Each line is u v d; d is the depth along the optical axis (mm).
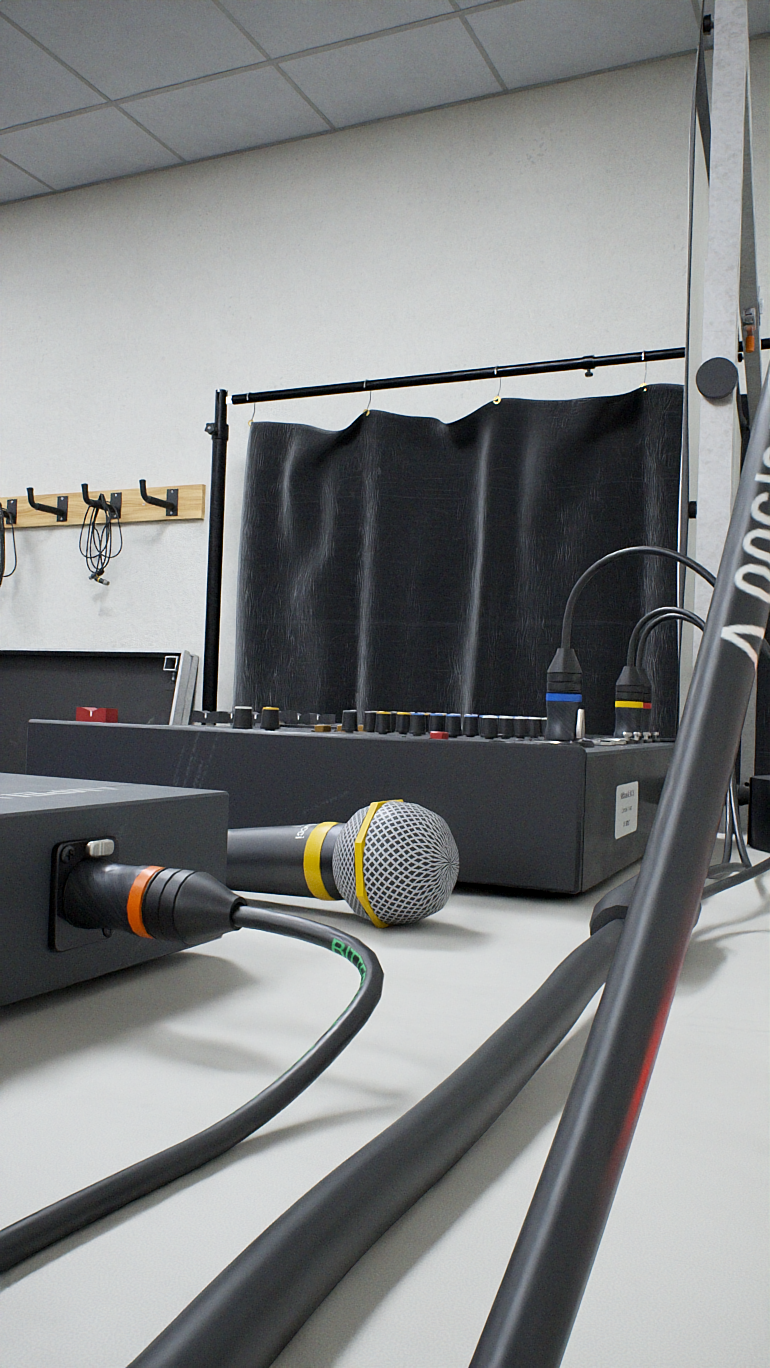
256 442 3334
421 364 3418
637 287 3131
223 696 3695
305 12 2967
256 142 3669
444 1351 151
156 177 3892
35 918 296
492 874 507
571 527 2892
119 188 3963
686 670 1077
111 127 3606
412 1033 296
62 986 307
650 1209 196
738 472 2081
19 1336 151
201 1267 171
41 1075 253
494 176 3332
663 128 3114
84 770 608
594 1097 103
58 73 3302
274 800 557
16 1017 298
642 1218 192
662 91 3118
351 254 3539
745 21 884
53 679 3965
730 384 841
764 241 2984
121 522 3894
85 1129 223
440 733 632
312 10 2958
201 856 365
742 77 883
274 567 3319
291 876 450
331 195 3578
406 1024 304
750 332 1568
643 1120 239
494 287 3320
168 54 3184
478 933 431
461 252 3371
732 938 439
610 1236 185
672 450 2767
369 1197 173
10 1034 283
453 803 516
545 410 2926
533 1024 257
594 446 2867
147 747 591
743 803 760
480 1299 164
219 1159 211
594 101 3204
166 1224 184
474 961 383
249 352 3696
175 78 3306
